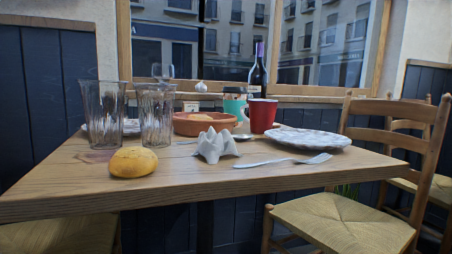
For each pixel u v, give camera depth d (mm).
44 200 290
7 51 806
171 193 341
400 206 1659
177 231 1146
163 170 394
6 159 867
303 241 1417
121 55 1028
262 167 430
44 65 849
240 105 813
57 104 886
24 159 886
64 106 896
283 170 419
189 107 891
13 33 802
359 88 1485
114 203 318
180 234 1154
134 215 1063
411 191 1193
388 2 1427
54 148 911
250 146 578
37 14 822
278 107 1203
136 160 354
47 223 751
